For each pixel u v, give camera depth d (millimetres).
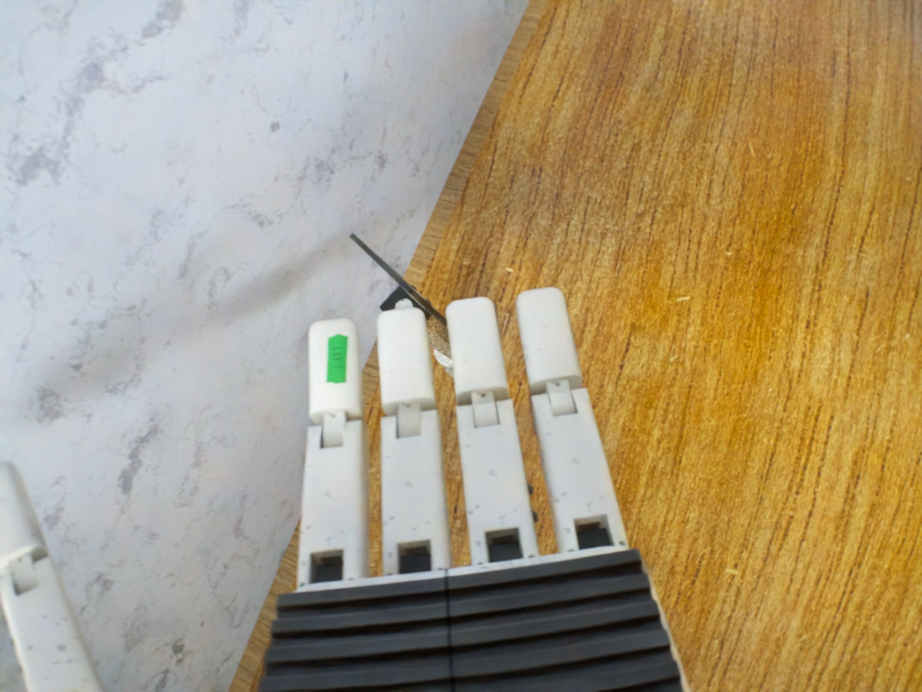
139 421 230
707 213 329
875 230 301
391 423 181
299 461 341
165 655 286
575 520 153
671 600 294
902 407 280
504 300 351
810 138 321
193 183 217
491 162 371
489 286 355
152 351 226
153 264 213
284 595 133
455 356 188
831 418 290
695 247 328
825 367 296
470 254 362
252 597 341
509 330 346
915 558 263
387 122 307
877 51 319
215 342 254
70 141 169
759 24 343
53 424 195
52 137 163
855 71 320
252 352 277
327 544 156
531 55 380
